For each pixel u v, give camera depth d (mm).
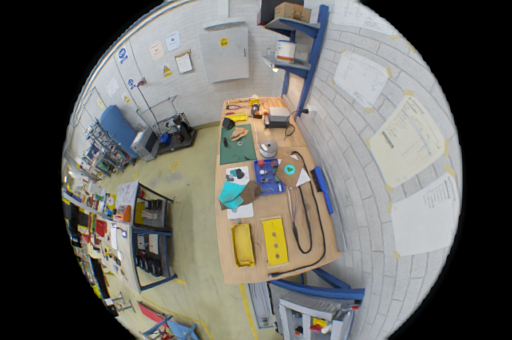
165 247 1020
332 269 579
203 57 789
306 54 484
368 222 354
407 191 166
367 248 329
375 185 323
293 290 421
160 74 797
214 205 1486
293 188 657
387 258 197
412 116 93
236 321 745
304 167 728
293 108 914
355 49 154
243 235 545
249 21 480
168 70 813
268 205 619
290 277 1110
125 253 405
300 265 482
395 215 212
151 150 1637
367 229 354
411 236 116
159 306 563
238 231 552
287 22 194
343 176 532
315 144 774
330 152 619
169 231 1264
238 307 881
